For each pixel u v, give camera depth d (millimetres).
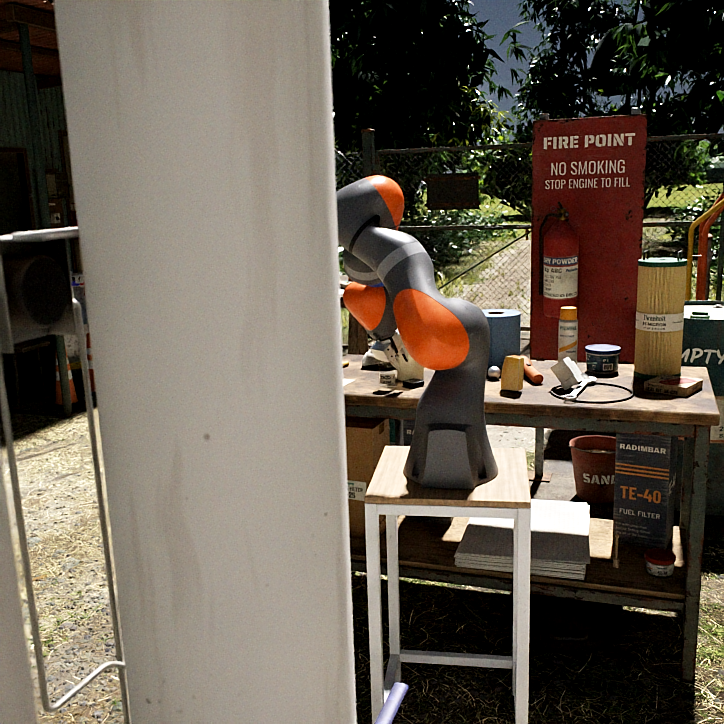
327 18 696
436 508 1949
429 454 1984
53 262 754
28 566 756
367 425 2852
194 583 704
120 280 662
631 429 2383
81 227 692
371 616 2040
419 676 2570
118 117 628
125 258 654
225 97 620
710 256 4841
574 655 2657
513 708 2403
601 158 3758
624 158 3726
